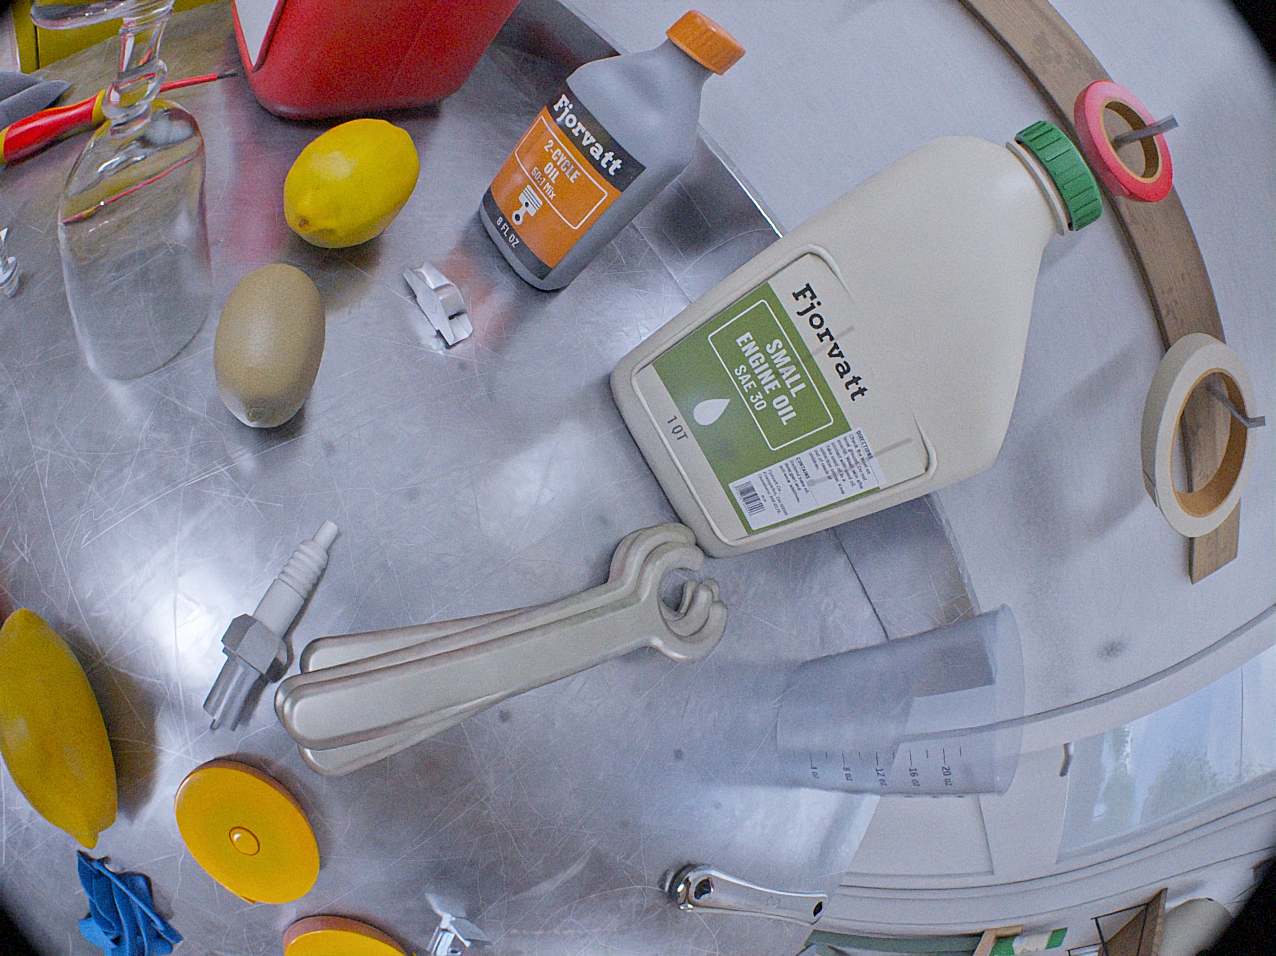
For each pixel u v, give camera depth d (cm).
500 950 11.2
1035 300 19.6
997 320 11.9
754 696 23.4
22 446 6.2
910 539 29.7
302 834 8.9
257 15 11.1
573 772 16.4
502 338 21.5
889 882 75.6
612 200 18.6
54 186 6.3
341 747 11.5
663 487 23.8
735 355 18.6
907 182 12.2
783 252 16.1
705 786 19.6
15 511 5.5
